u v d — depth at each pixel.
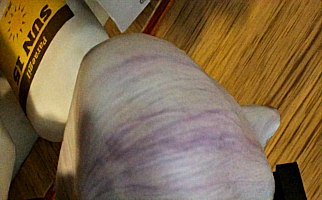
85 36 0.444
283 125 0.436
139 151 0.149
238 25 0.480
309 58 0.436
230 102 0.164
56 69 0.445
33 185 0.569
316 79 0.429
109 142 0.152
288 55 0.447
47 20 0.463
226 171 0.155
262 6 0.471
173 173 0.148
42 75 0.453
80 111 0.158
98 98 0.154
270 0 0.468
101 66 0.157
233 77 0.471
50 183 0.557
